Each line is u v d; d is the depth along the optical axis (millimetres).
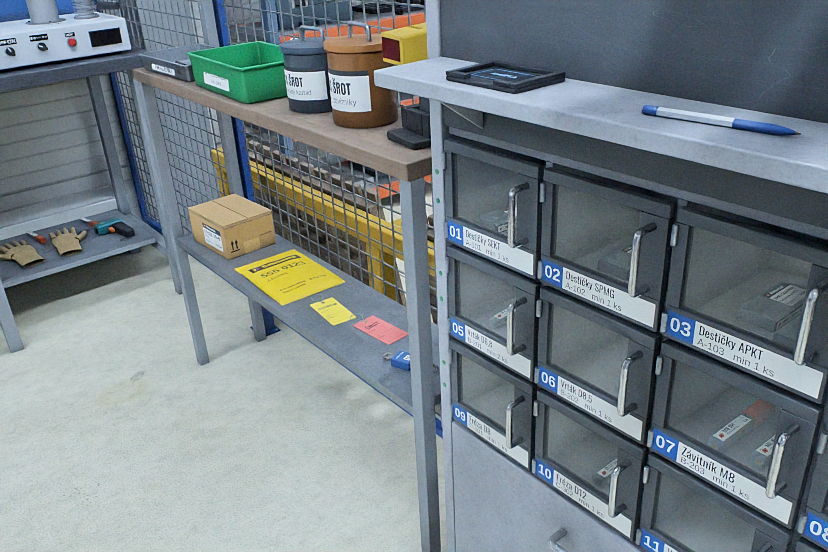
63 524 1772
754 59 675
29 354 2476
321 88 1424
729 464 838
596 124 695
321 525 1727
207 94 1645
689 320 817
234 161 2202
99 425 2111
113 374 2342
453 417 1264
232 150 2186
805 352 691
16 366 2414
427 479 1429
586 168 882
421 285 1246
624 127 671
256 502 1805
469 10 935
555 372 1020
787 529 814
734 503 852
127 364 2390
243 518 1760
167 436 2051
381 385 1456
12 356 2470
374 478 1859
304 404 2150
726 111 690
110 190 3112
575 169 954
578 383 992
